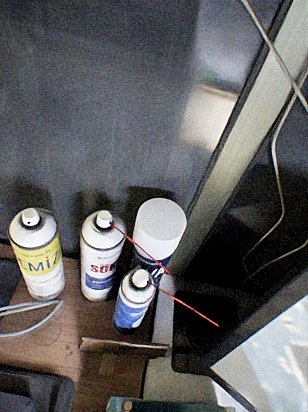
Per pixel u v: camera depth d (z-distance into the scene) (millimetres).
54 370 563
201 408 501
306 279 327
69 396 544
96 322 617
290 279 348
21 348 574
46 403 531
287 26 280
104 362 580
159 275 538
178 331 630
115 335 610
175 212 457
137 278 449
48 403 531
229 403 579
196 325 641
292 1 265
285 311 372
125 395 560
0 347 569
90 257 492
